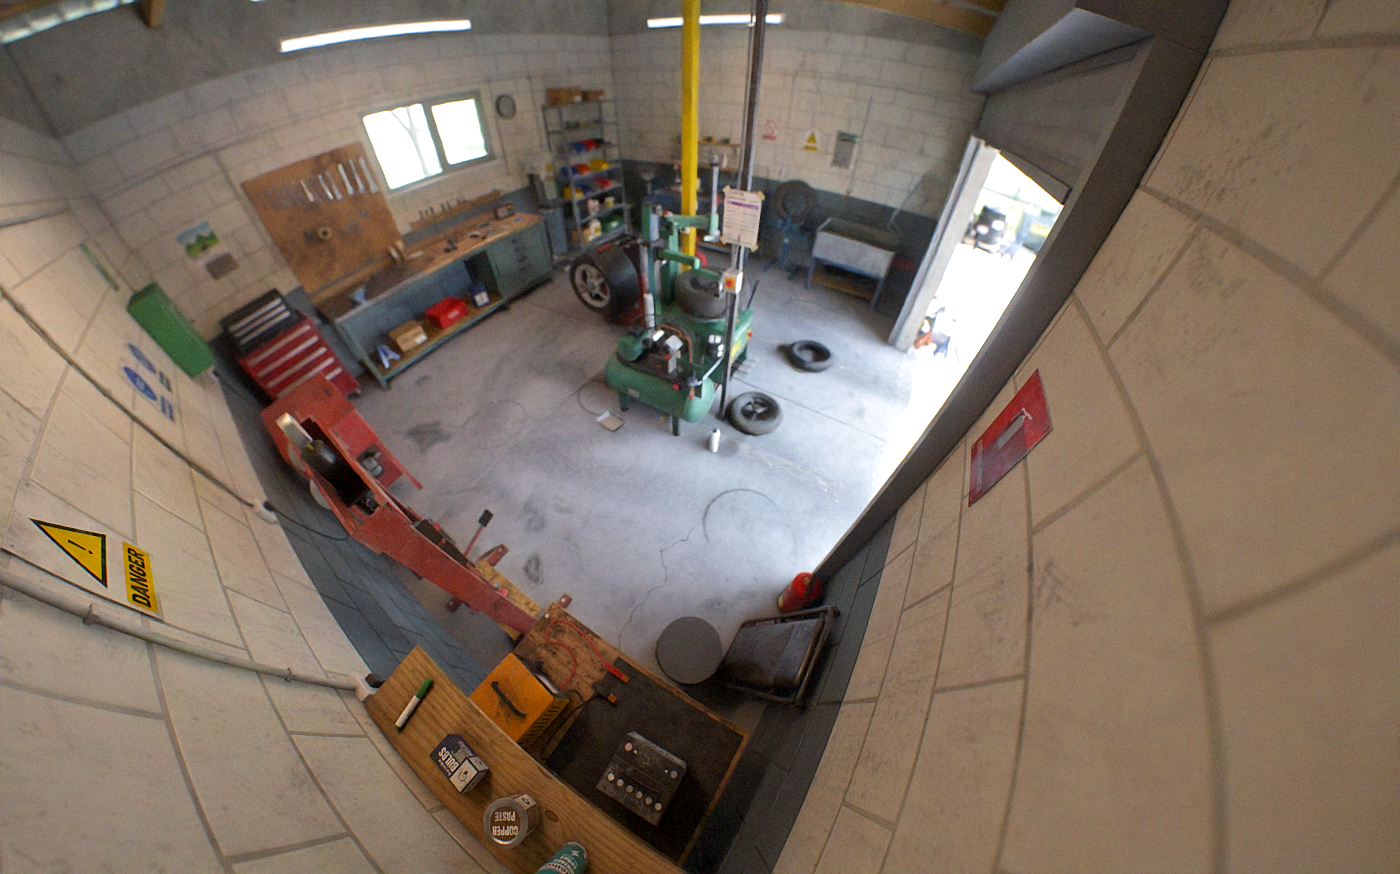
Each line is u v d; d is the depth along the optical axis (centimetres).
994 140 139.3
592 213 516.8
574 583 214.1
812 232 474.9
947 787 35.8
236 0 117.1
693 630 168.2
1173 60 26.3
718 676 182.2
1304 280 14.0
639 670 121.6
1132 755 17.8
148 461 56.8
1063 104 61.9
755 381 339.2
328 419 180.4
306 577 97.7
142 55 89.9
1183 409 26.3
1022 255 660.0
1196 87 25.9
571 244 529.1
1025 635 38.6
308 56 178.0
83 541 27.3
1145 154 36.5
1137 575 26.0
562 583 213.7
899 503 122.4
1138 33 28.0
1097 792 18.7
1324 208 11.5
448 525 235.0
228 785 25.2
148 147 120.1
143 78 97.5
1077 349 50.6
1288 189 14.8
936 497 93.9
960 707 43.1
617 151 527.3
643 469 271.6
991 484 65.2
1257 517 15.8
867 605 108.6
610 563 223.5
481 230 376.9
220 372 187.1
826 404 321.4
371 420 298.7
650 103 451.7
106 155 99.7
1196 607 18.6
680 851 84.8
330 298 283.2
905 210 393.6
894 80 306.2
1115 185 42.1
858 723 70.7
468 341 379.0
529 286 434.2
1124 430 34.8
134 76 92.3
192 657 35.4
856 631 106.0
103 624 23.4
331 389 197.8
